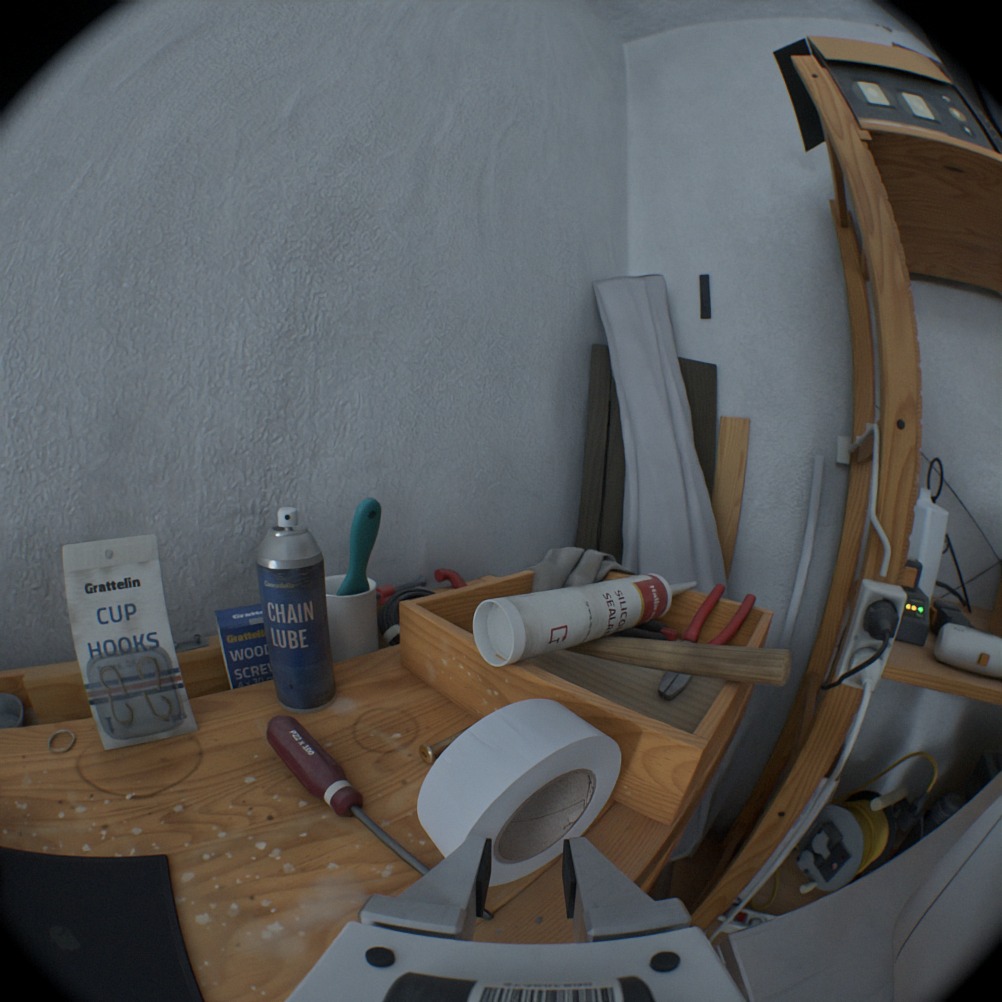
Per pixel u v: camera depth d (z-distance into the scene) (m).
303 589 0.281
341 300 0.464
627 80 0.773
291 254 0.395
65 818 0.093
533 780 0.148
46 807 0.088
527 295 0.709
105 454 0.289
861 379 0.584
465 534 0.705
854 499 0.632
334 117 0.349
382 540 0.586
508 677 0.289
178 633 0.378
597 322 0.894
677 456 0.730
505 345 0.692
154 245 0.264
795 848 0.592
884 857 0.358
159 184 0.231
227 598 0.426
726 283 0.801
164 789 0.167
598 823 0.209
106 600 0.208
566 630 0.295
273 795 0.200
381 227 0.472
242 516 0.429
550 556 0.537
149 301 0.286
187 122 0.208
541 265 0.720
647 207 0.893
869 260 0.257
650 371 0.760
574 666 0.404
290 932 0.107
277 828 0.174
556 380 0.812
